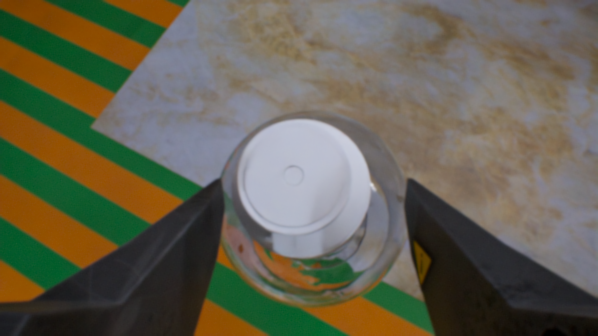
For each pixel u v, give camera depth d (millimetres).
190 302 104
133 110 330
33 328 53
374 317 268
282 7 361
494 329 77
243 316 272
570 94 320
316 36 349
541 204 289
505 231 284
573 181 294
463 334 90
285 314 271
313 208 85
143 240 93
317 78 334
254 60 342
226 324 270
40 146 323
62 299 74
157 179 309
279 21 356
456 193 295
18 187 311
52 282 284
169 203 302
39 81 345
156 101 332
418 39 344
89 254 290
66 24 366
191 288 103
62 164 316
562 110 315
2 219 302
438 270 100
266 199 86
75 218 300
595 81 323
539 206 289
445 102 321
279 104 326
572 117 313
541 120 313
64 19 368
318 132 88
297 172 86
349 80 332
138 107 331
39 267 288
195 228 103
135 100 333
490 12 351
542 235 282
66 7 373
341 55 341
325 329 267
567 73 327
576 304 71
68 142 323
